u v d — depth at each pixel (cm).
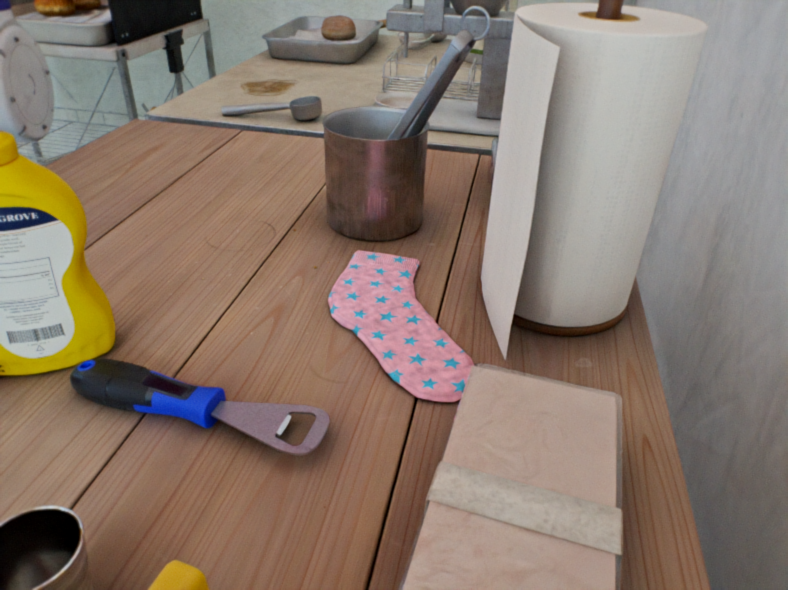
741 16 71.6
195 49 178.4
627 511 36.7
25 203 38.7
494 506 31.9
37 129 87.3
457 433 36.3
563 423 37.3
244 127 95.6
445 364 46.6
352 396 44.2
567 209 44.4
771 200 55.9
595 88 39.5
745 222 62.1
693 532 35.6
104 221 66.0
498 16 88.9
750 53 68.4
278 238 64.1
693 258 80.2
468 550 29.7
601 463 34.7
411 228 64.9
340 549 33.9
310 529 34.9
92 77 183.4
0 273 40.4
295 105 94.7
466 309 54.2
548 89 35.1
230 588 31.8
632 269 49.1
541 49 35.9
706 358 67.2
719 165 74.8
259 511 35.8
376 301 53.5
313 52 129.5
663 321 88.9
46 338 43.7
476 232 66.7
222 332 50.1
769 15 64.0
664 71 39.1
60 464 38.3
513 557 29.6
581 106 40.4
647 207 45.7
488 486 33.0
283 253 61.4
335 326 51.3
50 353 44.3
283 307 53.4
